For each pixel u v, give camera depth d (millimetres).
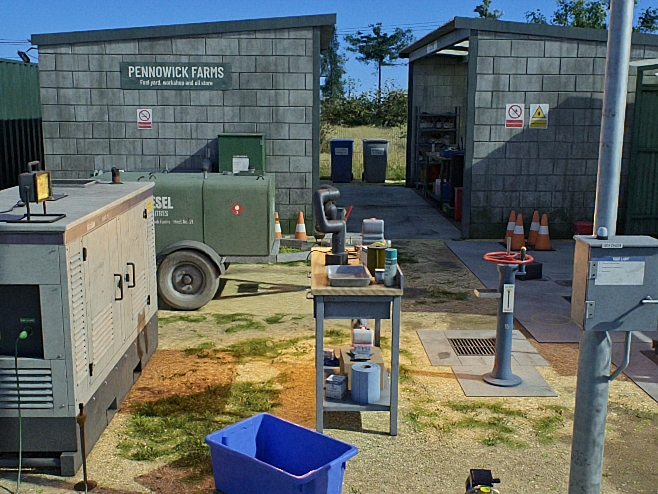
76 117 10271
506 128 10228
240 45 10138
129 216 4826
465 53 15213
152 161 10407
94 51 10112
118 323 4561
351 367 4351
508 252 4938
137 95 10234
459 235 10770
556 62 10077
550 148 10294
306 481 3210
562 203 10443
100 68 10156
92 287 4020
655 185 10171
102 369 4216
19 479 3617
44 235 3570
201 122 10327
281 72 10220
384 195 15414
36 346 3765
